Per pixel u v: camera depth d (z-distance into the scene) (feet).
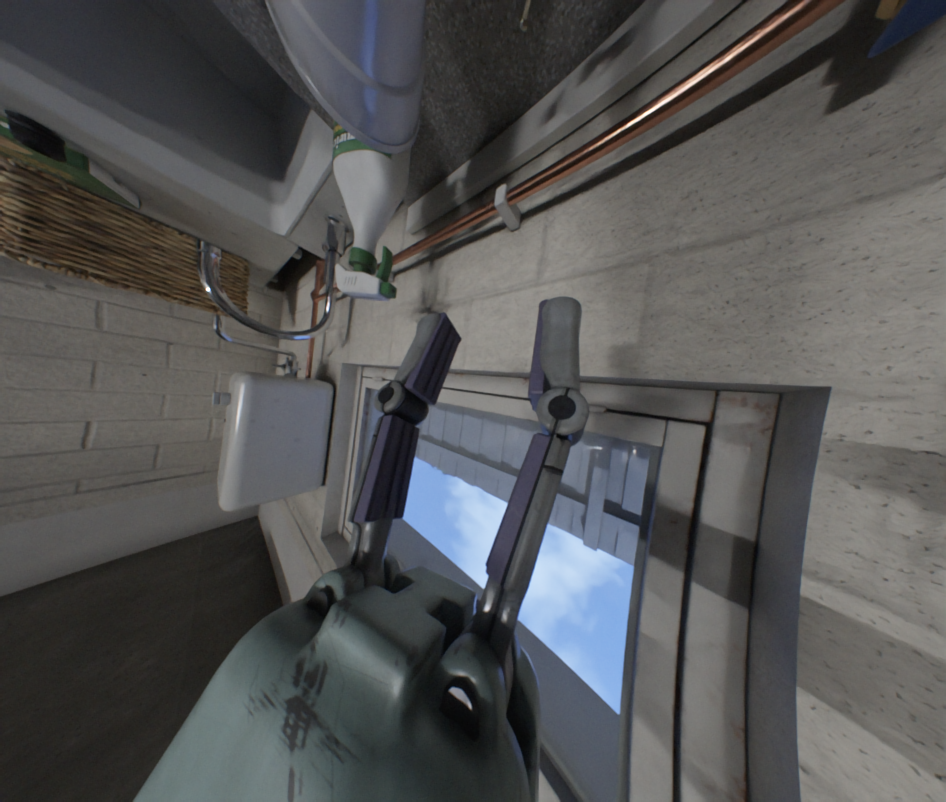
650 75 0.700
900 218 0.450
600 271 0.739
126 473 3.186
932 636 0.418
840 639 0.457
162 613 2.639
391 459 0.195
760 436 0.606
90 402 2.956
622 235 0.707
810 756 0.480
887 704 0.439
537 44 0.759
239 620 2.581
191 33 1.749
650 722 0.733
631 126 0.595
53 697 2.131
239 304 2.874
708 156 0.603
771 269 0.522
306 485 2.066
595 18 0.711
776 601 0.533
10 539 2.825
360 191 0.882
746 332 0.535
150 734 1.922
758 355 0.522
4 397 2.683
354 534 0.173
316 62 0.549
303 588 2.374
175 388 3.355
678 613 0.696
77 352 2.873
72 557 3.061
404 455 0.213
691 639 0.668
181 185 1.858
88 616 2.635
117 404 3.069
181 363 3.367
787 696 0.503
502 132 0.980
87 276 2.195
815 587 0.470
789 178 0.523
